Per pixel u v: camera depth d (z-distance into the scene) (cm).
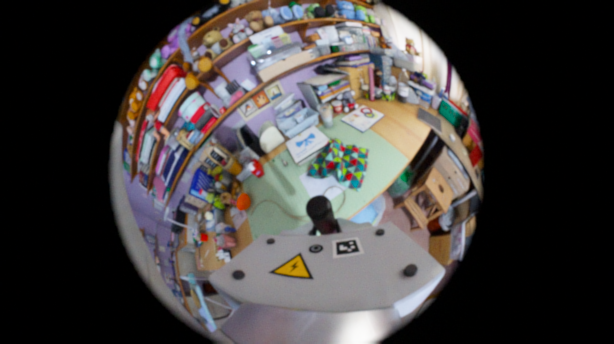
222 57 27.8
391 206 84.1
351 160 51.1
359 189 43.8
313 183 55.7
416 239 50.5
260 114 82.3
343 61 52.9
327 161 50.6
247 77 55.9
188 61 16.0
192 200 81.9
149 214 60.5
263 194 65.9
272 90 70.4
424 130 35.8
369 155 49.3
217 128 72.2
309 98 77.4
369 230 5.4
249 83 46.4
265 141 76.8
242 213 65.6
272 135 75.9
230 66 43.7
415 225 58.7
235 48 27.1
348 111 72.8
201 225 77.0
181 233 77.7
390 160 42.4
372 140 52.3
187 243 70.0
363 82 65.1
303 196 54.4
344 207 43.4
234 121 76.0
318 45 38.7
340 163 45.7
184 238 68.2
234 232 60.5
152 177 44.6
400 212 75.6
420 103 41.7
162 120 26.1
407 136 42.0
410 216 66.9
